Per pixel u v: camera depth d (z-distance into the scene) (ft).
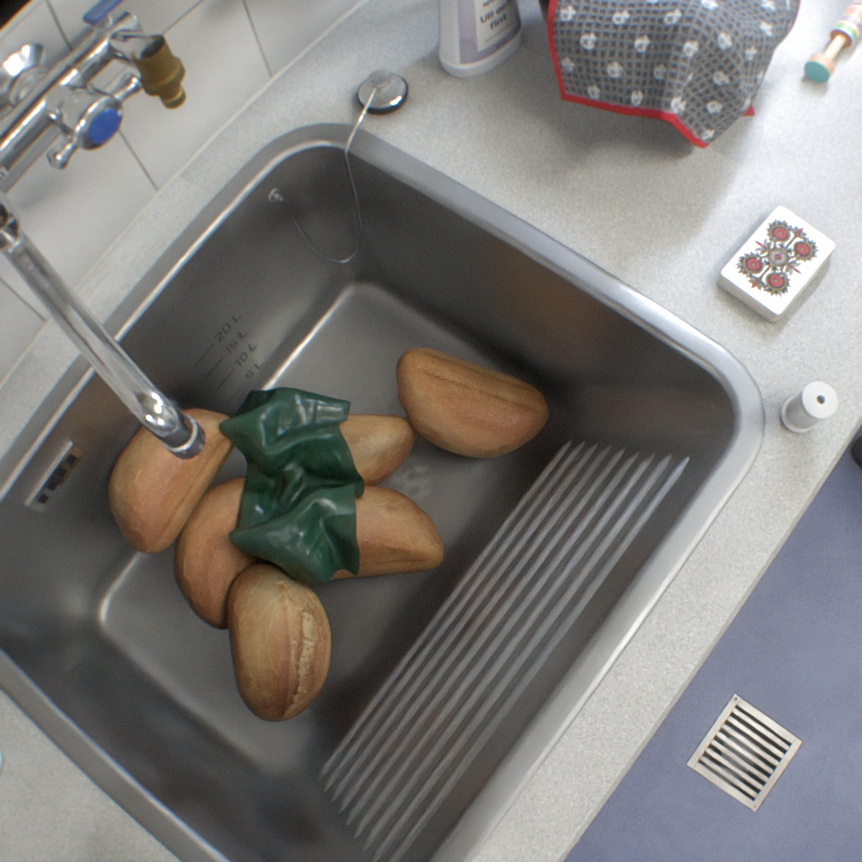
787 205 2.245
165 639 2.790
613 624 2.025
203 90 2.088
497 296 2.531
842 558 5.099
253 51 2.141
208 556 2.530
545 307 2.402
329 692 2.766
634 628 2.026
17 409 2.108
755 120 2.298
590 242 2.210
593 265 2.191
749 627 5.017
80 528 2.480
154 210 2.220
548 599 2.312
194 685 2.765
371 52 2.327
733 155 2.272
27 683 1.974
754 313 2.182
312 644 2.553
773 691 4.953
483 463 2.914
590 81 2.016
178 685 2.760
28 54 1.376
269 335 2.796
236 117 2.277
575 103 2.295
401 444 2.683
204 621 2.615
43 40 1.415
